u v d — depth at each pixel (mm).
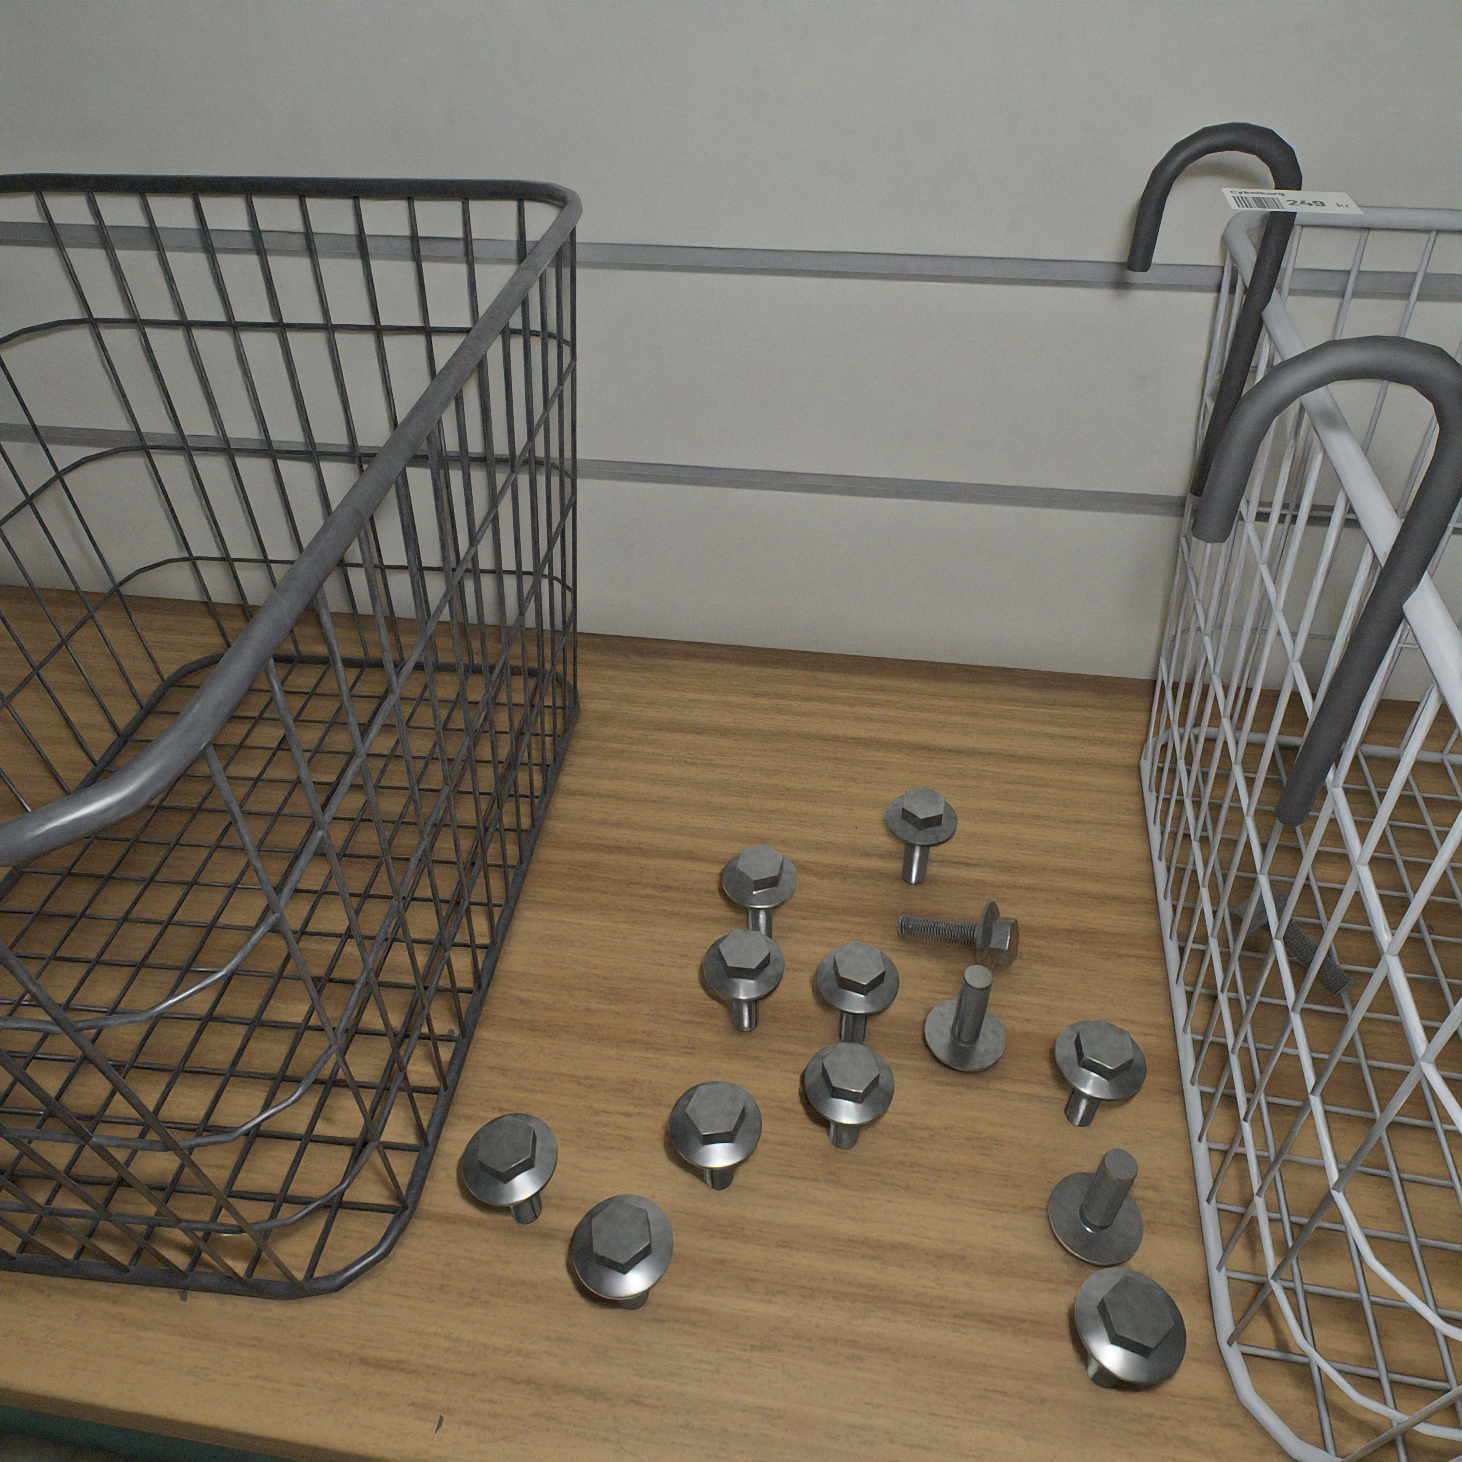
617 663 561
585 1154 359
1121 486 477
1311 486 265
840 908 436
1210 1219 334
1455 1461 258
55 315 503
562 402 410
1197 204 399
